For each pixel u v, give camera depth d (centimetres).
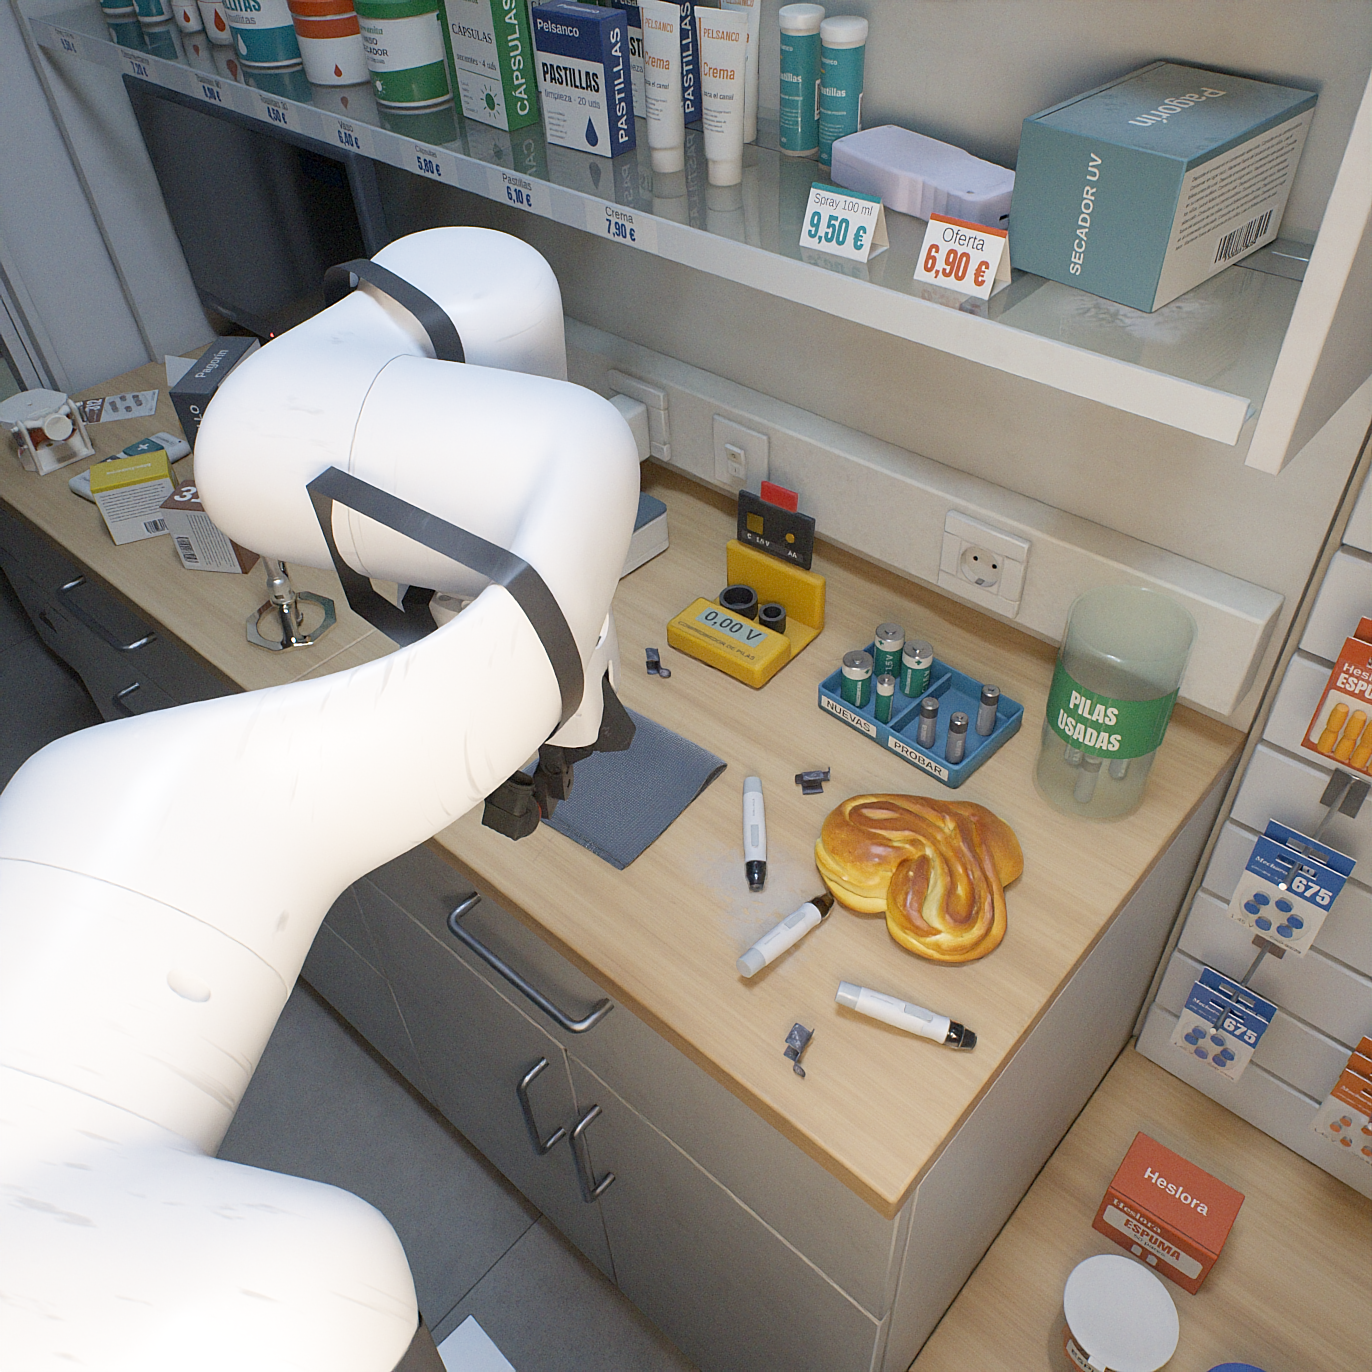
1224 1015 101.4
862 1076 77.6
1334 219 52.2
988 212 75.4
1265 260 72.0
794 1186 85.1
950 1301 112.8
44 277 147.2
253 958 27.8
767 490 105.1
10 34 133.8
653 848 92.6
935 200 77.2
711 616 108.9
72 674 250.0
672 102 84.5
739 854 91.8
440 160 93.5
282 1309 20.8
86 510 132.3
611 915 88.1
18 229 142.8
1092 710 85.2
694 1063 85.7
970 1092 76.4
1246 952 111.7
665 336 121.8
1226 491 88.4
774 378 114.2
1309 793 97.2
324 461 35.7
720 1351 125.7
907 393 104.0
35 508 133.0
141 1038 25.2
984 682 105.0
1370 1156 100.4
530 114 96.8
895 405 105.7
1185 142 63.5
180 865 26.9
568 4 87.8
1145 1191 112.1
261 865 28.2
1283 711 94.7
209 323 160.6
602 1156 116.7
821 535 121.7
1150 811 93.1
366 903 127.5
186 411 121.8
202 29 123.9
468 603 51.0
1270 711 95.8
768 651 104.9
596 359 124.7
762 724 102.3
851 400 109.0
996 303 72.8
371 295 40.6
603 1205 127.0
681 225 79.7
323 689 29.2
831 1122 75.3
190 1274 20.7
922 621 111.6
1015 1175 109.3
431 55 99.9
